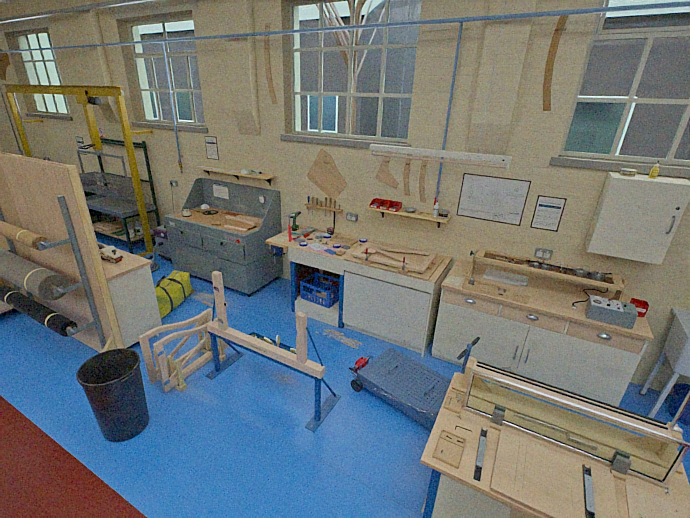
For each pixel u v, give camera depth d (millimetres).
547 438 2060
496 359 3454
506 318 3274
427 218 3811
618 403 3045
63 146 7219
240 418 3072
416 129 3754
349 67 4031
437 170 3794
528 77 3140
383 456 2778
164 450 2780
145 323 3890
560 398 2127
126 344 3748
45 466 2639
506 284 3471
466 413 2259
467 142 3558
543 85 3101
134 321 3769
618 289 2977
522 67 3053
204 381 3457
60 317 3354
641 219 2858
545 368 3249
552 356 3181
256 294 4989
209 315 3776
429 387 3157
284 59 4250
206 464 2683
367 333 4188
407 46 3669
